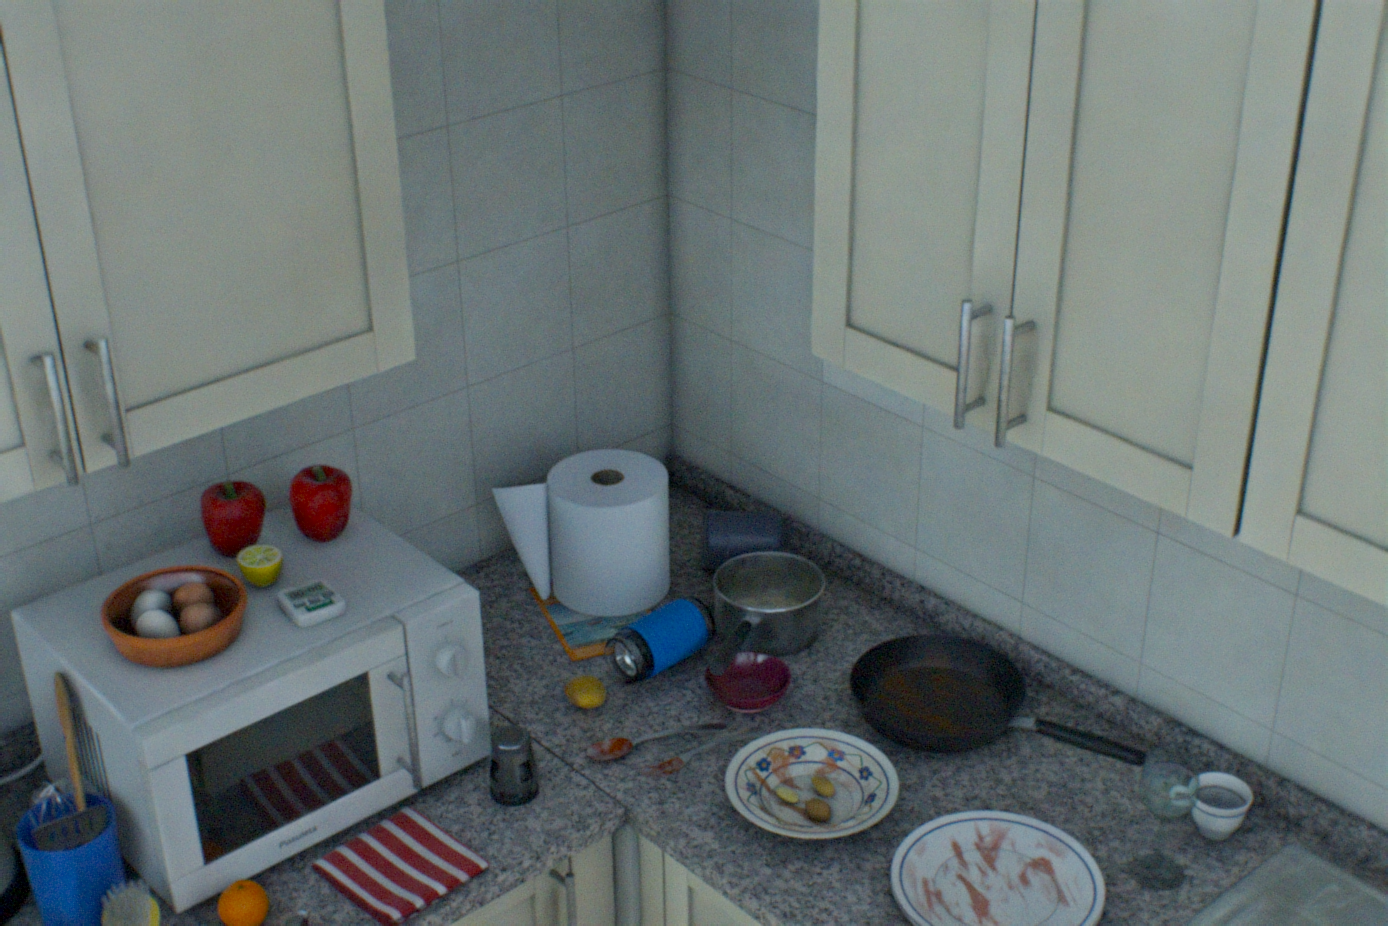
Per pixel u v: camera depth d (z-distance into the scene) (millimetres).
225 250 2000
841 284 2136
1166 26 1696
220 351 2041
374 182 2087
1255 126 1651
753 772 2349
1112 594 2427
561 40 2614
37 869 2097
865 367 2152
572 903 2317
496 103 2578
